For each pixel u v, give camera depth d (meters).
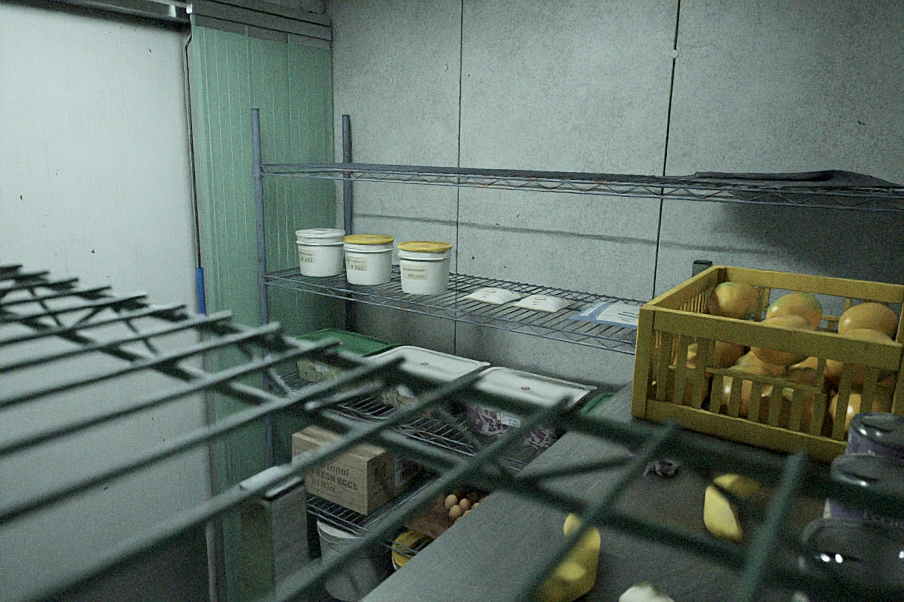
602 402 1.703
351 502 2.112
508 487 0.185
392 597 0.515
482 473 0.190
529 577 0.100
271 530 0.387
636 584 0.505
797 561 0.570
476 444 0.191
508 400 0.181
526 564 0.559
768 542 0.111
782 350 0.752
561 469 0.177
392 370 0.204
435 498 0.125
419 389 0.199
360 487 2.078
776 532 0.114
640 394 0.858
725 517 0.588
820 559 0.144
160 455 0.138
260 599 0.404
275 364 0.199
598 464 0.170
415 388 0.199
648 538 0.164
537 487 0.181
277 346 0.231
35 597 0.094
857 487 0.137
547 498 0.179
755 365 0.868
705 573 0.552
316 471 2.179
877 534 0.424
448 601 0.512
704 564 0.564
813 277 1.068
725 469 0.150
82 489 0.125
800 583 0.145
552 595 0.496
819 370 0.736
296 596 0.097
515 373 1.906
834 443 0.739
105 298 0.292
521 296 1.745
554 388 1.796
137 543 0.107
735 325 0.776
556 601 0.498
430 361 2.001
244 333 0.225
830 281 1.055
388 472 2.147
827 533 0.423
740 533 0.579
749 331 0.769
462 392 0.189
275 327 0.234
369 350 2.096
